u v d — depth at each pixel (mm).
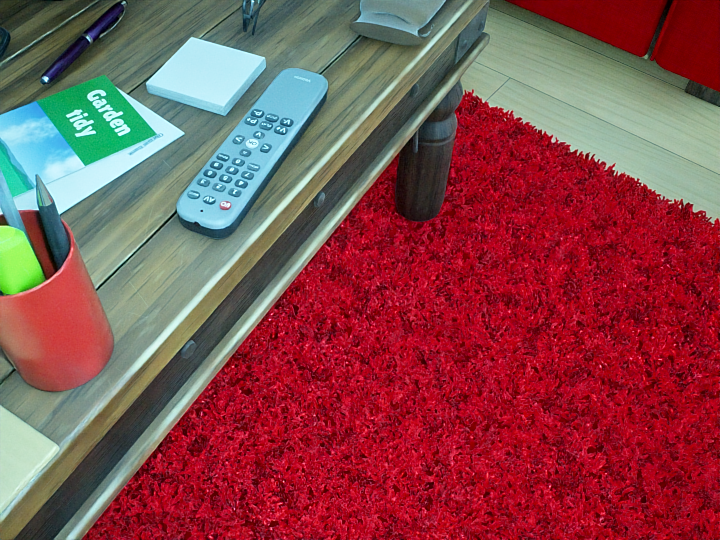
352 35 687
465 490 829
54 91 617
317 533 793
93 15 692
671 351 967
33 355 403
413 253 1068
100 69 639
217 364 593
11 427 414
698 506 828
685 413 903
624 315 1000
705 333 988
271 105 584
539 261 1066
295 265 659
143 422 540
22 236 356
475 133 1230
